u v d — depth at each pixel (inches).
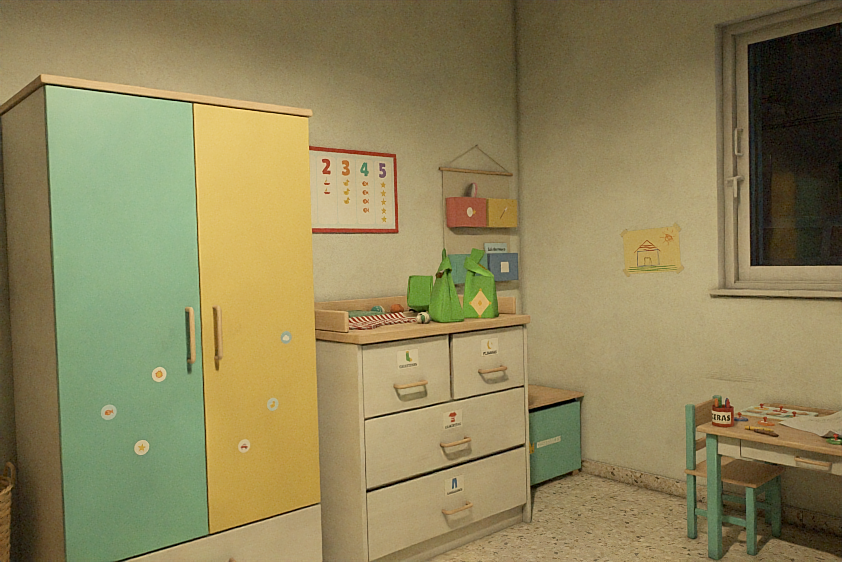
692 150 129.75
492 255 150.63
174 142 86.72
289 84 122.00
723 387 127.31
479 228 151.97
